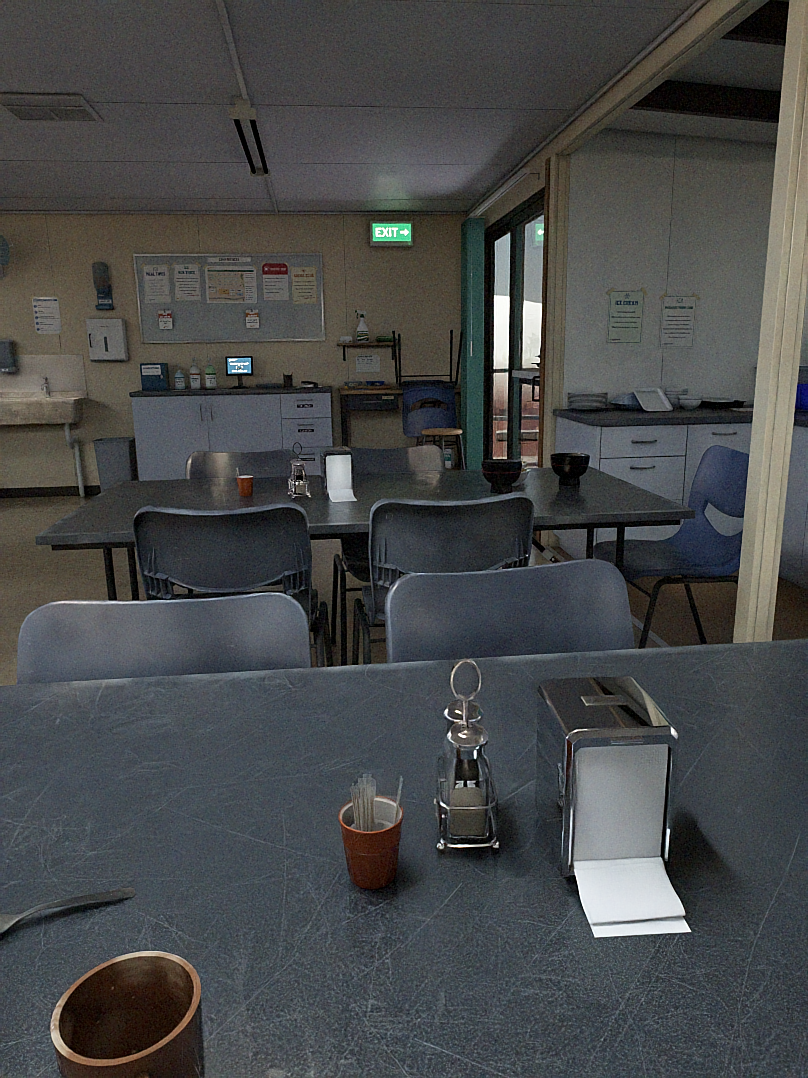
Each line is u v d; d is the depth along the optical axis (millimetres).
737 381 4765
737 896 672
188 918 656
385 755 915
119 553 4885
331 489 2562
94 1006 481
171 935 637
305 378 6908
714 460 2983
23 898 683
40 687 1117
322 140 4381
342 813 697
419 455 3143
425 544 2090
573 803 682
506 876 702
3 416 6335
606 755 669
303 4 2662
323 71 3303
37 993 581
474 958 608
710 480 2987
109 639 1232
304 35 2923
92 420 6791
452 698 1061
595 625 1407
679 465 4101
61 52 3050
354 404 6514
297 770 885
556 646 1404
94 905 673
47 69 3229
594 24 2866
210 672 1246
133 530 1991
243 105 3610
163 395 6329
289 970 599
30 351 6606
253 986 585
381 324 6873
